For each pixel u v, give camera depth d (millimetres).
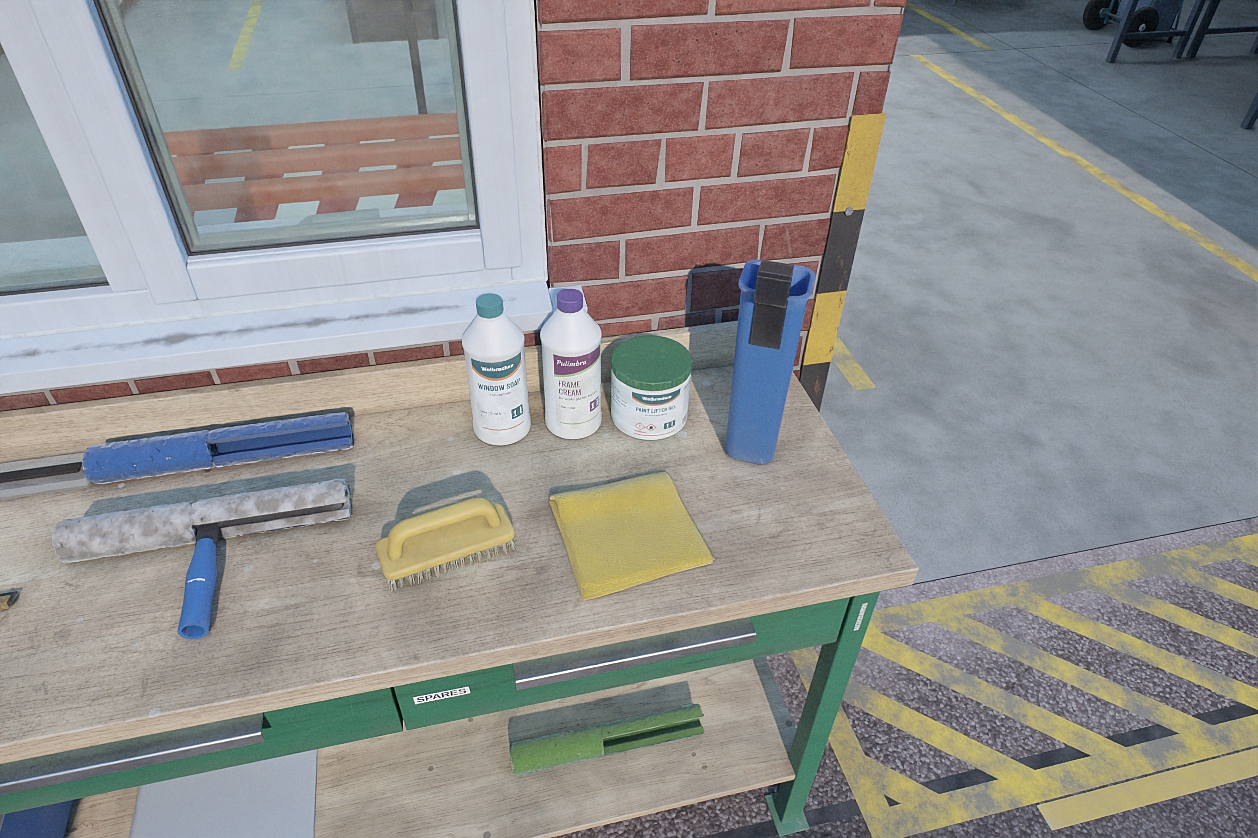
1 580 1041
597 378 1212
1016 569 2108
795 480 1205
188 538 1064
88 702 917
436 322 1196
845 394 2636
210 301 1163
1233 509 2285
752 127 1175
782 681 1851
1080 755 1733
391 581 1028
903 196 3729
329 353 1182
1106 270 3264
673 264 1287
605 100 1096
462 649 978
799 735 1436
